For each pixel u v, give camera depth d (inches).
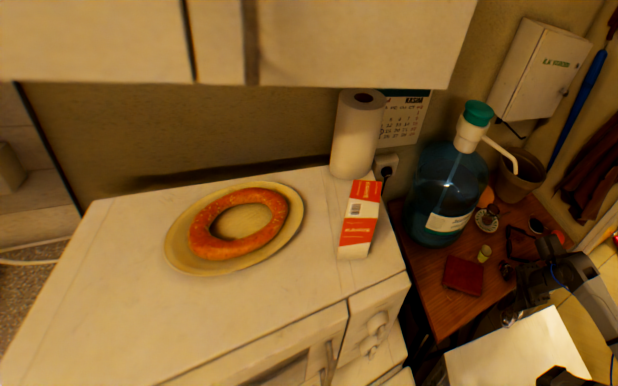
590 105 46.34
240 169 25.86
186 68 10.14
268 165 27.26
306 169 24.75
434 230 34.21
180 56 9.85
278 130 25.76
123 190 21.45
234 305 15.32
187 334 13.78
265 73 11.72
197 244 16.16
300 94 24.97
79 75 8.74
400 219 39.26
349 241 18.44
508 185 47.00
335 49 12.80
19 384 11.05
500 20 33.67
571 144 49.29
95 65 8.81
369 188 19.63
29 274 18.63
